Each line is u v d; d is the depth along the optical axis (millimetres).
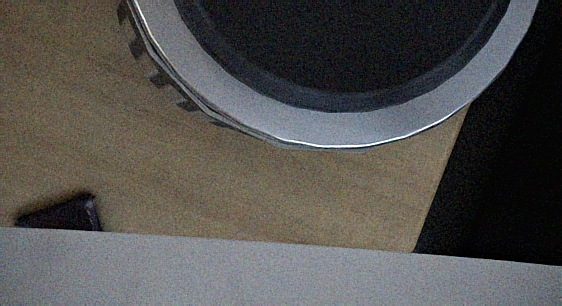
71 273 137
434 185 387
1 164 367
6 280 135
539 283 142
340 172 382
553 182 527
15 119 368
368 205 384
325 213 382
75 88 370
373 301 136
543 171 541
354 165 383
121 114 372
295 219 380
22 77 368
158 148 374
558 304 139
